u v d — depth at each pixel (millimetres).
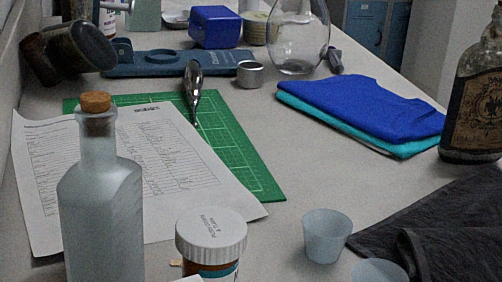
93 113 332
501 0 572
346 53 1010
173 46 1007
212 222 403
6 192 580
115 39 889
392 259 498
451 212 564
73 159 636
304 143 695
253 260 499
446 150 653
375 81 831
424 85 3141
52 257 493
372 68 946
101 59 772
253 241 522
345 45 1052
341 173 635
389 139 672
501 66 591
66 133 691
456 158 651
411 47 3202
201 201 570
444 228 508
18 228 527
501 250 486
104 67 780
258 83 842
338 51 963
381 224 544
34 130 703
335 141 703
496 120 626
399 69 3537
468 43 2925
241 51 943
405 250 497
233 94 822
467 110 619
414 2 3106
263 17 1017
